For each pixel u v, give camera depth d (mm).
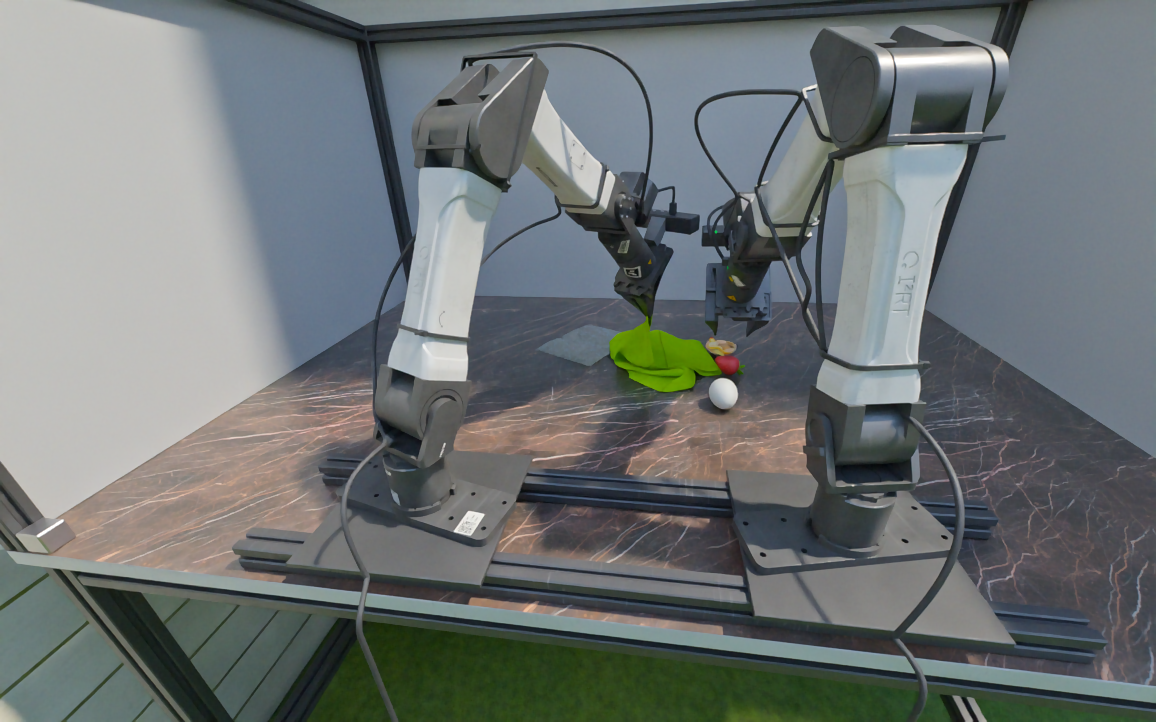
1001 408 730
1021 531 505
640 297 782
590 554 491
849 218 381
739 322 1095
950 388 791
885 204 339
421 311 436
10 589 638
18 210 512
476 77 451
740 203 642
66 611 702
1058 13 798
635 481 550
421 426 441
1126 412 652
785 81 998
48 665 683
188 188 696
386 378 457
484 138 403
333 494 585
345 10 1103
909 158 327
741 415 729
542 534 517
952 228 1057
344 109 1027
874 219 350
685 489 533
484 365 915
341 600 467
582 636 460
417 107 1126
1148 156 639
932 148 326
